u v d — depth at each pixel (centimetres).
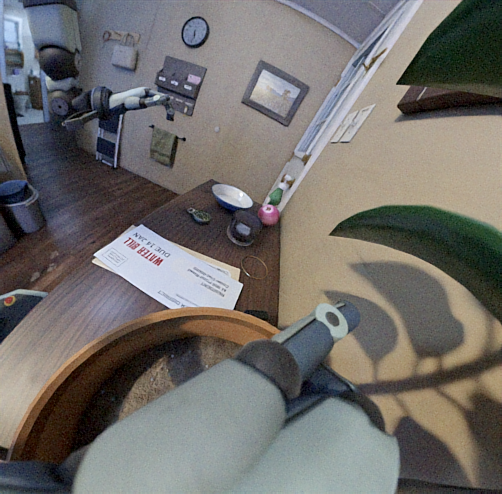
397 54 19.7
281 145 129.5
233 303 24.1
